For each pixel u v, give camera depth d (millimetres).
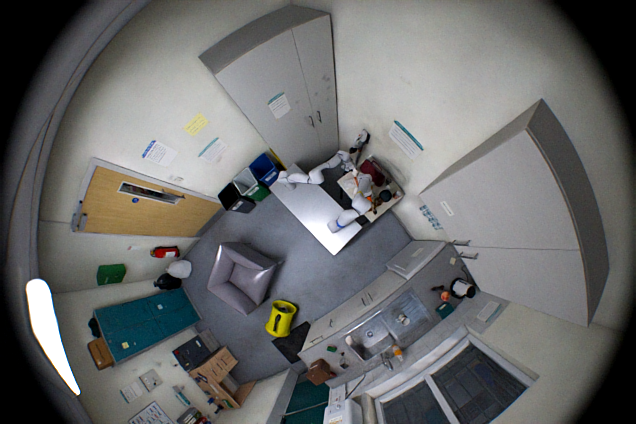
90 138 448
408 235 2249
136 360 1148
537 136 188
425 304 1310
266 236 2500
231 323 2447
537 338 397
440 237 1484
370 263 2282
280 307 2140
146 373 1120
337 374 1335
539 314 486
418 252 1672
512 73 224
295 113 1237
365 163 1510
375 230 2315
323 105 1341
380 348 1365
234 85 714
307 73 929
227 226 2604
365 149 1701
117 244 1220
